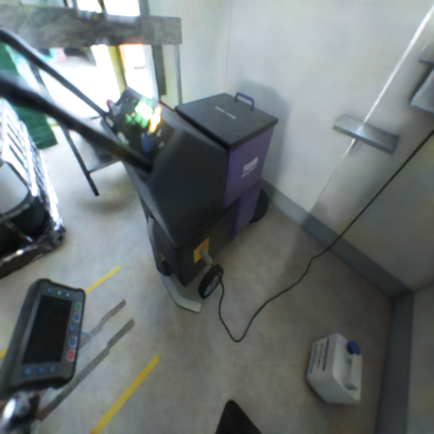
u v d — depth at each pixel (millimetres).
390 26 721
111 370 801
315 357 832
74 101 2637
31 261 1074
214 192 648
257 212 1344
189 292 1047
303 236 1390
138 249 1199
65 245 1173
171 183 455
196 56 1644
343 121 886
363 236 1105
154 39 1228
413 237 917
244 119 730
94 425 695
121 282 1051
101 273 1075
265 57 1157
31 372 474
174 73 2020
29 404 466
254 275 1149
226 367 841
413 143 793
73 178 1598
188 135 423
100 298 986
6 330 861
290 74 1079
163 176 423
